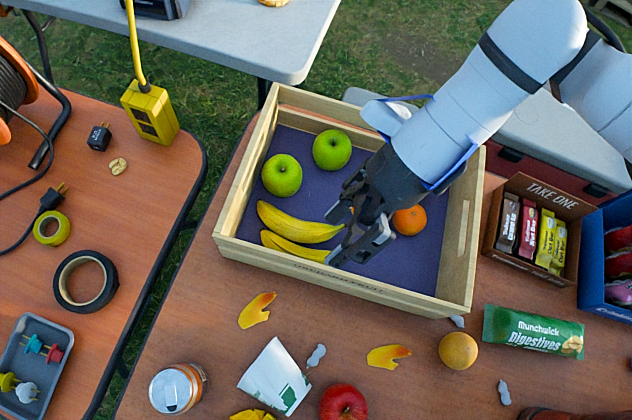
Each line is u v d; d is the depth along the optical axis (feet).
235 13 2.799
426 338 2.039
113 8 2.707
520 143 2.967
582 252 2.300
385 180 1.259
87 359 1.804
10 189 2.087
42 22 5.611
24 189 2.098
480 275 2.213
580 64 1.000
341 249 1.426
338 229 2.085
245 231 2.120
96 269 1.980
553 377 2.022
